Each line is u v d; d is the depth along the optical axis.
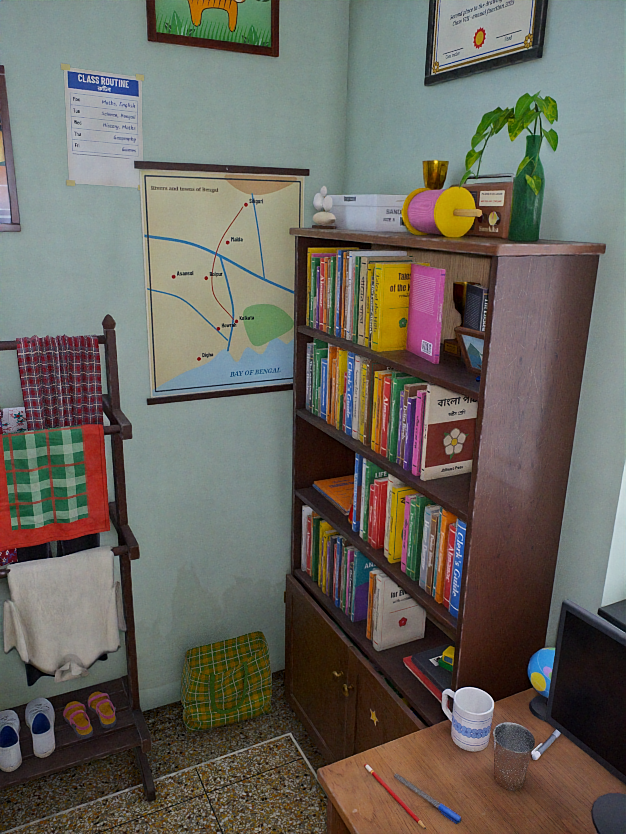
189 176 2.052
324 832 2.030
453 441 1.618
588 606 1.524
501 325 1.302
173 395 2.218
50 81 1.827
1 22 1.743
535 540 1.516
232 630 2.581
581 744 1.247
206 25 1.953
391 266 1.675
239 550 2.497
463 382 1.432
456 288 1.656
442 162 1.704
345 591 2.067
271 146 2.143
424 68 1.833
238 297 2.226
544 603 1.592
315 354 2.057
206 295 2.176
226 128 2.066
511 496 1.443
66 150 1.889
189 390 2.237
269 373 2.351
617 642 1.148
